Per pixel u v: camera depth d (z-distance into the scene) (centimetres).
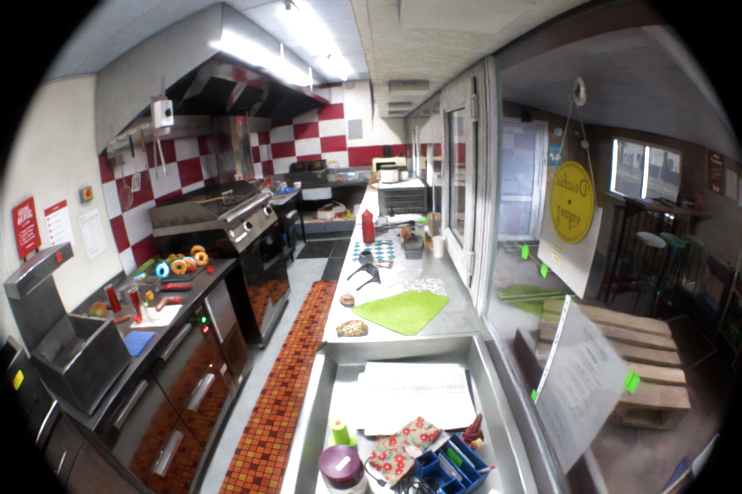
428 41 63.5
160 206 180.0
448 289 131.2
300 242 434.0
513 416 60.6
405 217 226.3
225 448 134.3
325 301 277.5
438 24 40.6
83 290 121.2
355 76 361.0
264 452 134.5
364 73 345.4
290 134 425.4
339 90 396.0
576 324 47.2
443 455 57.6
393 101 209.5
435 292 129.3
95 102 109.4
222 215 176.1
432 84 133.6
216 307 154.3
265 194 237.3
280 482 118.2
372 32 56.1
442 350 92.8
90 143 116.3
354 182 394.4
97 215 133.8
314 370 86.8
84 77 87.9
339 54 244.9
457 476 53.4
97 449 63.6
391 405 77.7
